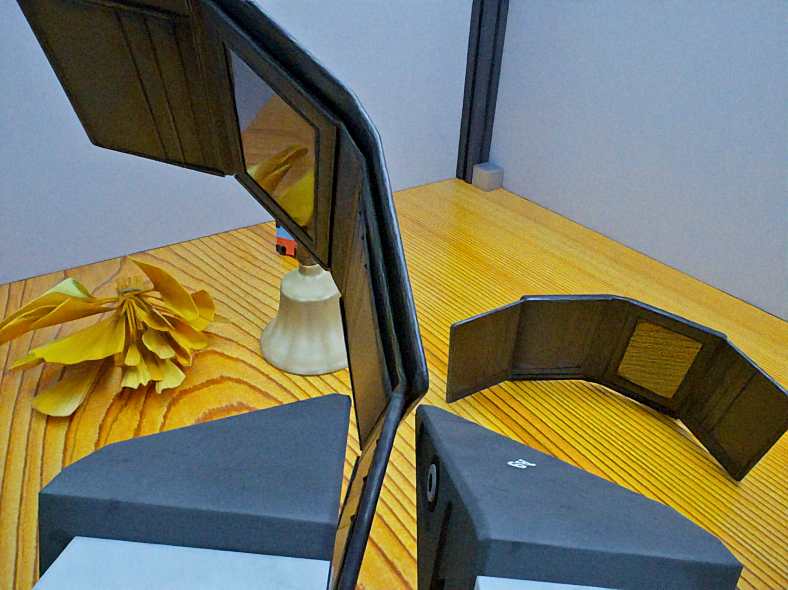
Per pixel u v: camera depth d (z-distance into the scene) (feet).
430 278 1.571
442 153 2.171
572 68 1.762
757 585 0.831
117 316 1.200
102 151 1.439
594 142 1.778
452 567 0.190
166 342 1.138
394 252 0.334
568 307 1.035
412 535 0.879
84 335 1.110
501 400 1.153
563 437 1.072
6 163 1.326
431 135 2.092
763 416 0.901
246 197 1.753
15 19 1.208
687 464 1.027
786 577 0.844
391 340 0.336
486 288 1.537
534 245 1.778
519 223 1.919
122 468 0.165
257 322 1.355
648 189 1.670
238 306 1.411
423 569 0.246
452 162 2.229
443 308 1.442
